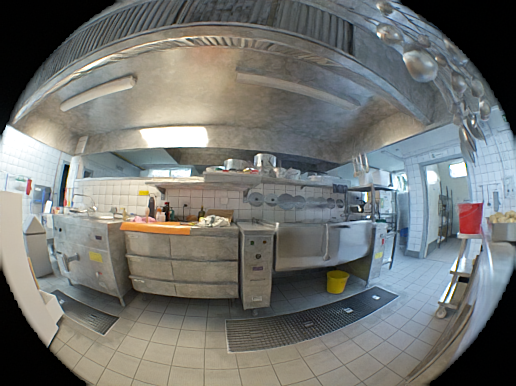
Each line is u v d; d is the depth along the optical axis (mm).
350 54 454
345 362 398
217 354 562
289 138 2172
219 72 952
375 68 483
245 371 427
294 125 1935
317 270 2102
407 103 646
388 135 1355
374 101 1090
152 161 5102
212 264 1114
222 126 1966
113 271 793
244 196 1908
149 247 1039
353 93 1072
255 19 299
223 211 1690
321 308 1124
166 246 1074
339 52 440
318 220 1338
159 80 902
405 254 2139
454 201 2348
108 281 759
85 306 515
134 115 1369
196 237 1104
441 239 2019
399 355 250
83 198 1386
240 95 1322
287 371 419
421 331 340
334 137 2155
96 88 592
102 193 1493
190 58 721
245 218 1922
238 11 245
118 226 962
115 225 920
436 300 565
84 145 1399
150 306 950
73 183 1323
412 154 2012
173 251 1084
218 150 3080
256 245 1049
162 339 585
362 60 458
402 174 4836
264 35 394
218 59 786
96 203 1458
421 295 784
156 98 1167
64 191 2562
